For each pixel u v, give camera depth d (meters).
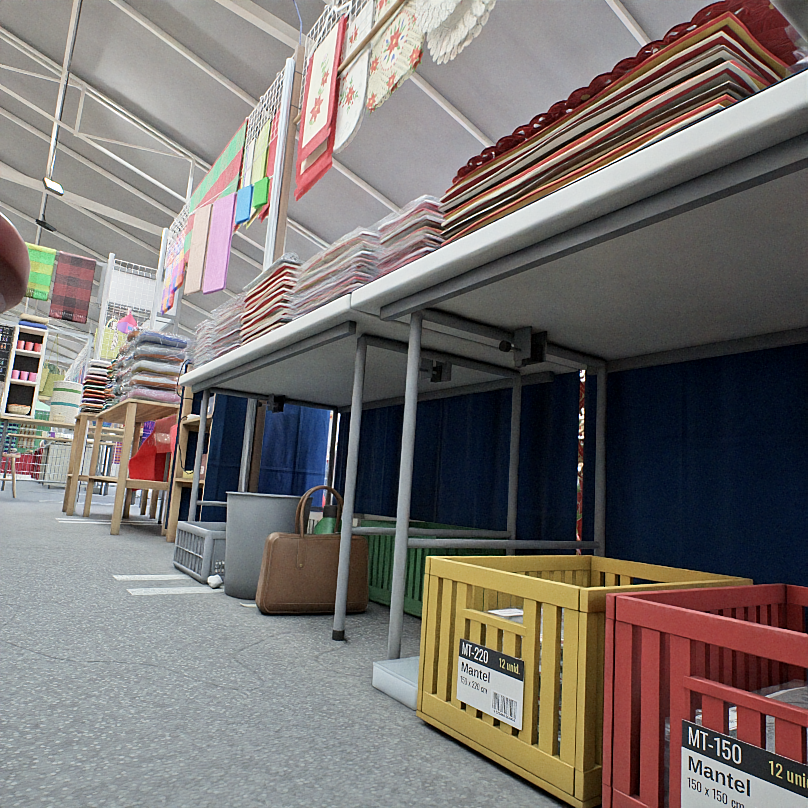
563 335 1.323
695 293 1.013
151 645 1.155
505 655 0.739
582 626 0.656
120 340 5.975
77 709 0.817
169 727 0.781
